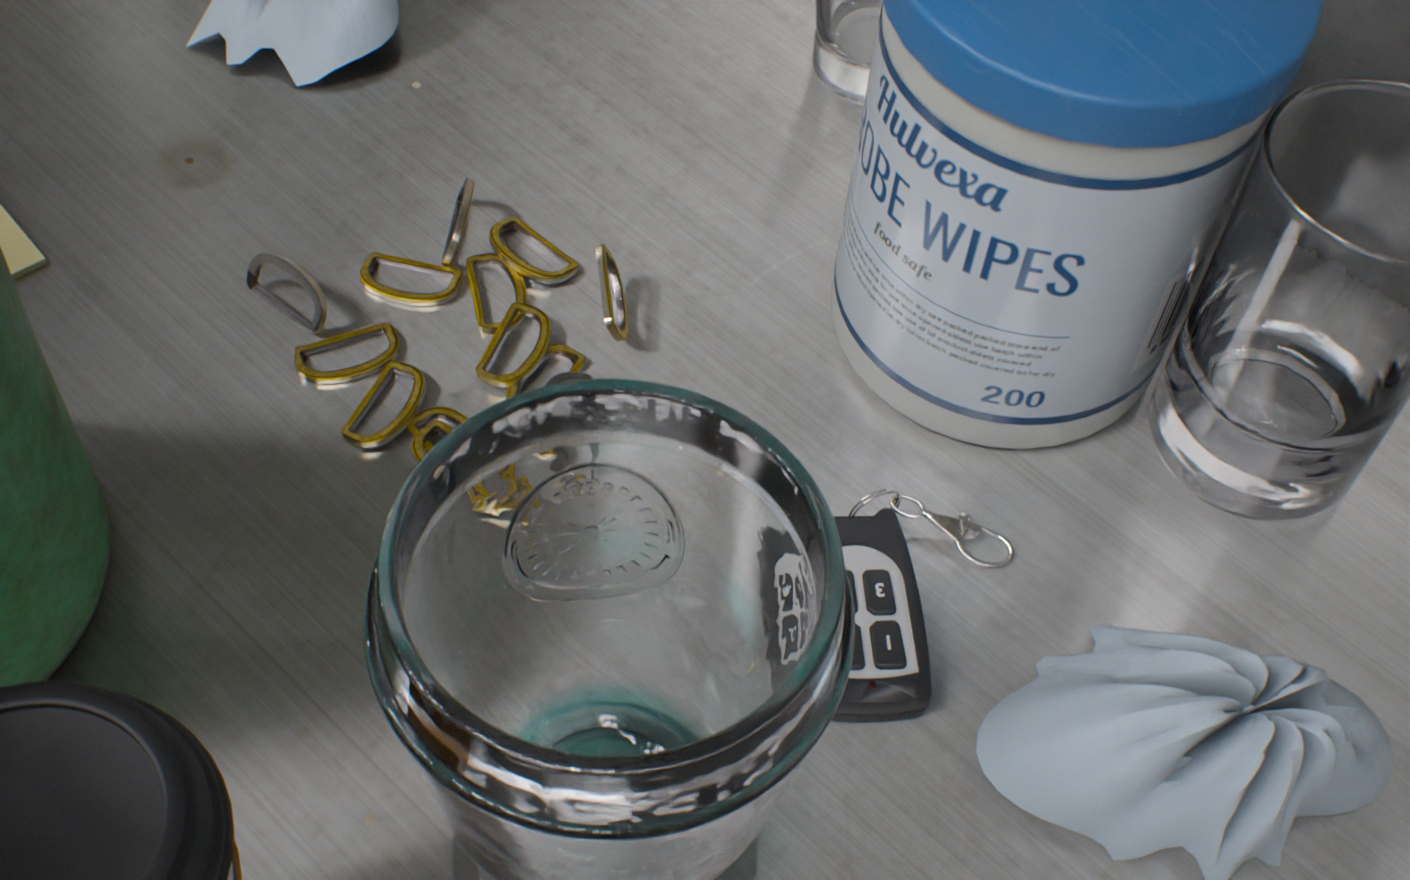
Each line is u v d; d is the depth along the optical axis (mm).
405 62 558
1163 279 429
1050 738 403
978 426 471
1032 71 372
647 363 490
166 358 479
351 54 547
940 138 402
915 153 413
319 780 407
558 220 521
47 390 388
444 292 497
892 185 428
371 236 512
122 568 438
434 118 544
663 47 571
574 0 583
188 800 290
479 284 503
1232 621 452
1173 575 459
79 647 424
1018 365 446
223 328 487
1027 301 426
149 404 469
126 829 287
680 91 559
